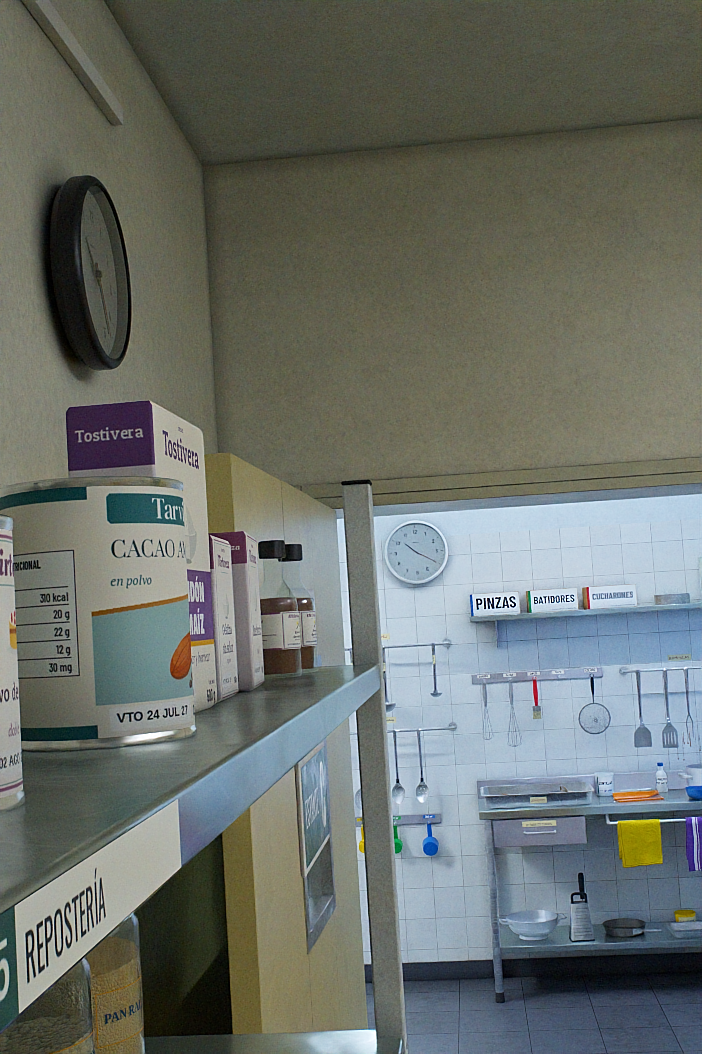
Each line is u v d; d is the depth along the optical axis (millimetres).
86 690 552
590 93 2482
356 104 2465
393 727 6347
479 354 2659
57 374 1631
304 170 2723
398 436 2665
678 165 2645
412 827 6304
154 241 2236
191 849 408
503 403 2648
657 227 2640
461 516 6384
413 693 6348
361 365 2683
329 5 2060
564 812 5825
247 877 1614
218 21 2091
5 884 260
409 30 2166
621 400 2624
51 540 558
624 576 6284
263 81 2334
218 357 2714
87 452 686
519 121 2603
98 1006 1156
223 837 1621
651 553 6279
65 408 1655
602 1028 5384
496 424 2646
